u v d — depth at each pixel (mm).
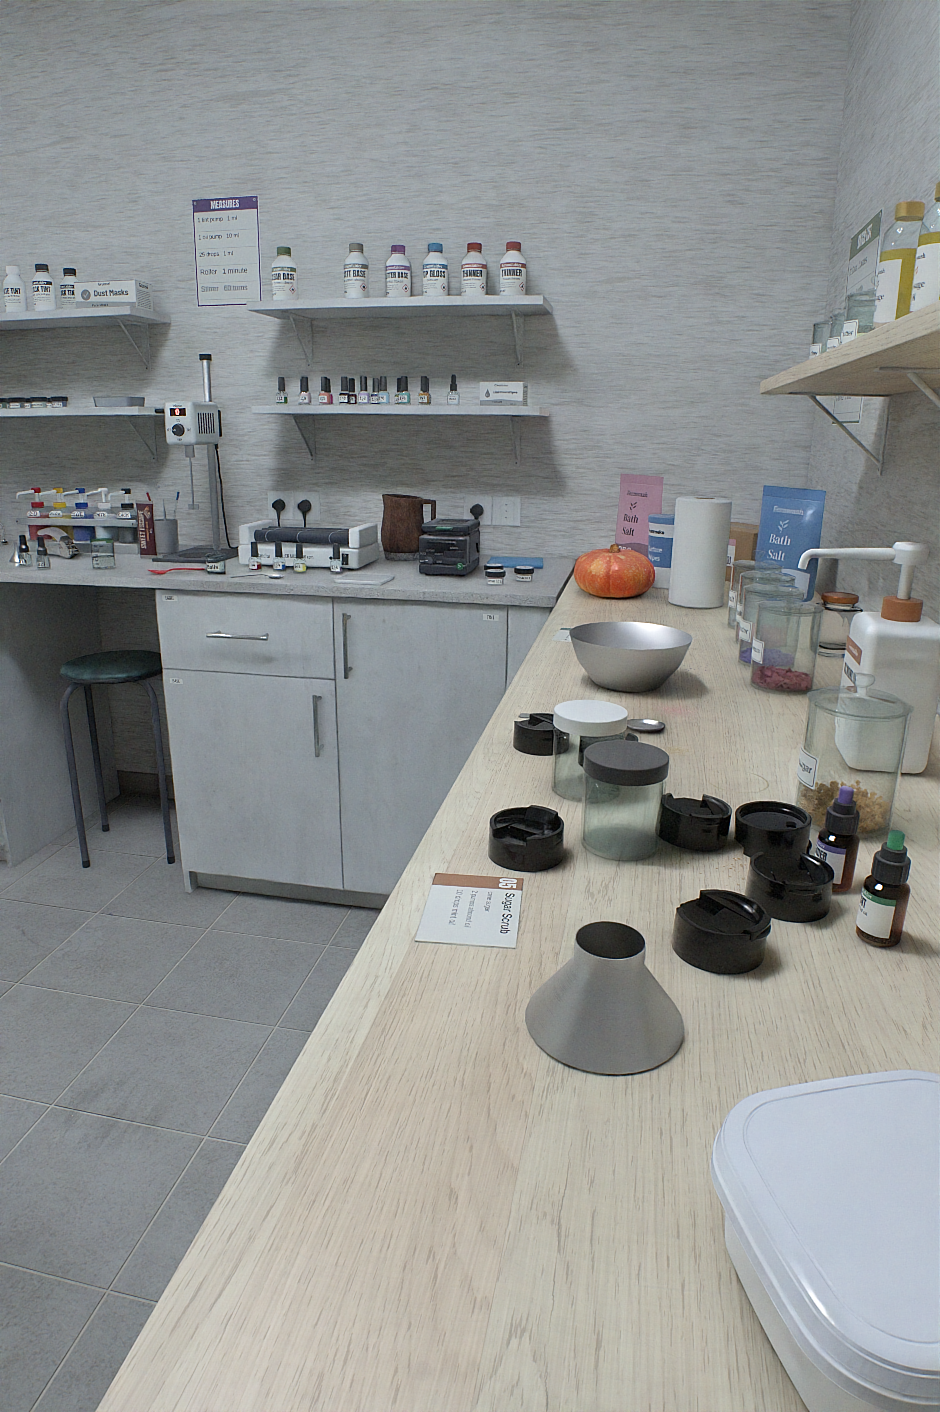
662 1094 496
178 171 2455
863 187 1850
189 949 2197
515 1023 557
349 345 2512
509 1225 410
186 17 2323
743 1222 349
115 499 2800
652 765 750
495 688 2082
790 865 716
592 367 2402
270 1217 412
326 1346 350
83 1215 1424
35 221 2578
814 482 2273
